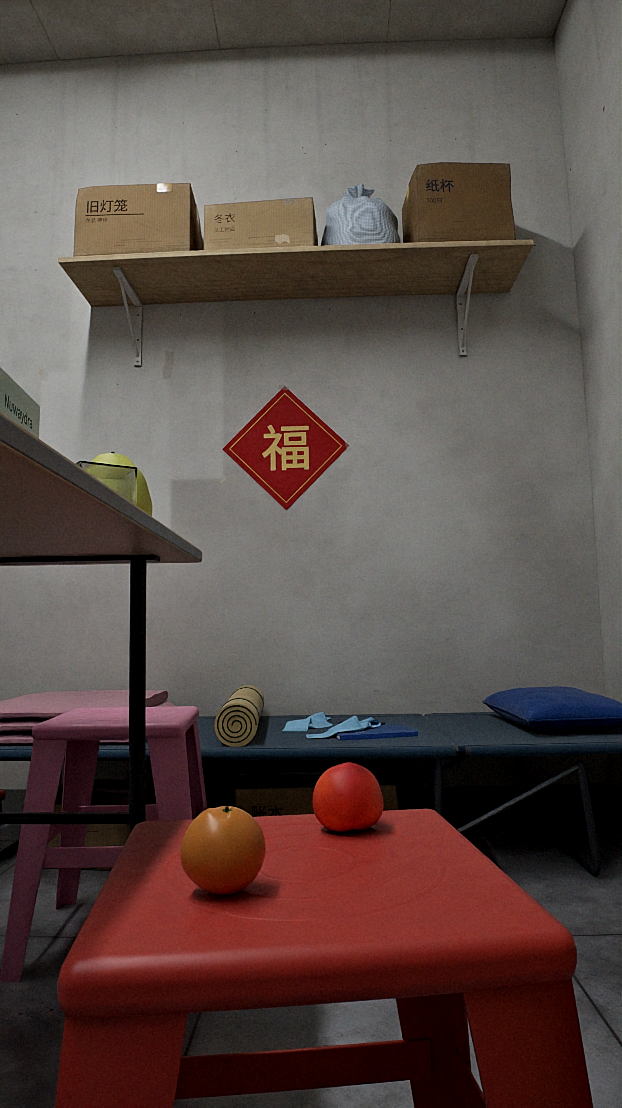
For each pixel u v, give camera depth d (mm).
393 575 2217
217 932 360
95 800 1702
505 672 2168
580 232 2247
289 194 2386
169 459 2290
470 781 2133
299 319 2330
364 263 2114
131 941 350
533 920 366
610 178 1990
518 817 2049
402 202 2366
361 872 448
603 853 1699
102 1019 326
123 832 1655
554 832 1826
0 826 2034
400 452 2263
